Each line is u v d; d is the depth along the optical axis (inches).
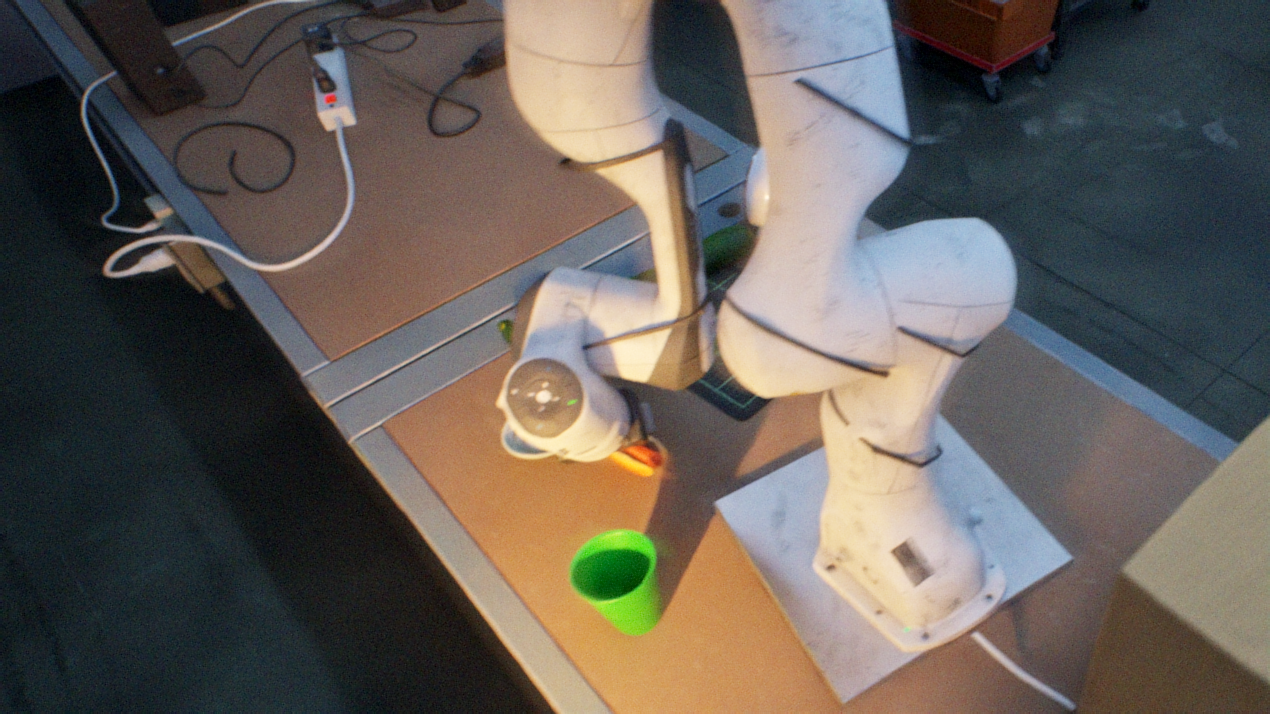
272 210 57.48
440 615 77.95
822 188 25.26
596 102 27.24
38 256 113.02
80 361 100.24
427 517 41.38
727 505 40.50
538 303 32.19
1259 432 27.34
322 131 63.55
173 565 82.15
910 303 27.44
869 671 35.09
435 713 72.15
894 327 27.52
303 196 58.40
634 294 32.84
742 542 39.18
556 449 32.33
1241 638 23.07
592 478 42.52
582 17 25.70
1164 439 43.04
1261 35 140.74
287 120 64.67
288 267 53.40
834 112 24.31
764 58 24.03
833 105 24.22
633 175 29.02
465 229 55.56
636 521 40.83
